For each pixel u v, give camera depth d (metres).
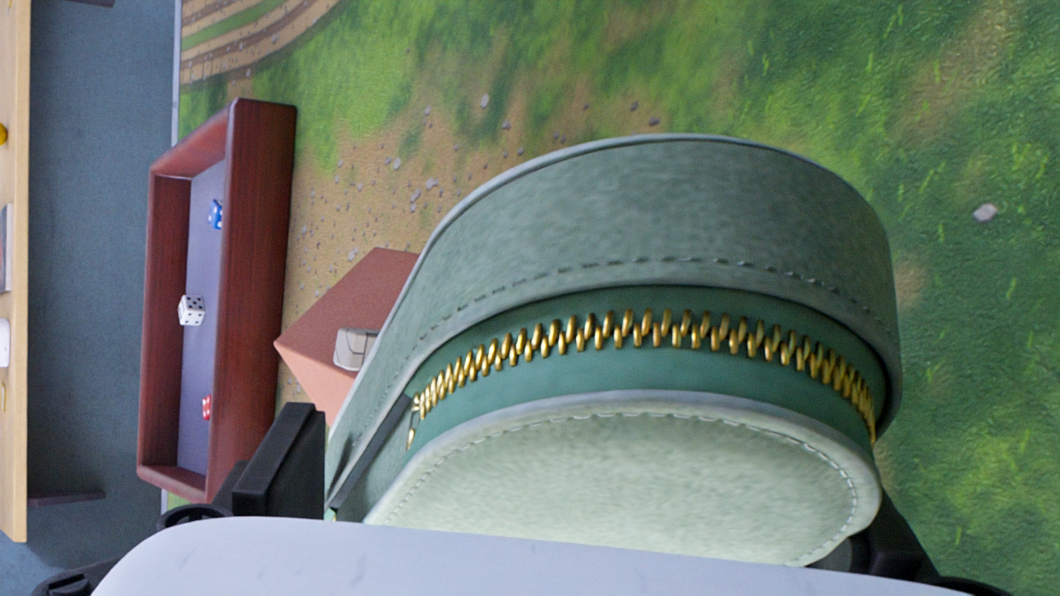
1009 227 0.191
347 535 0.101
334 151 0.494
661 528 0.122
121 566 0.104
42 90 2.081
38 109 2.086
